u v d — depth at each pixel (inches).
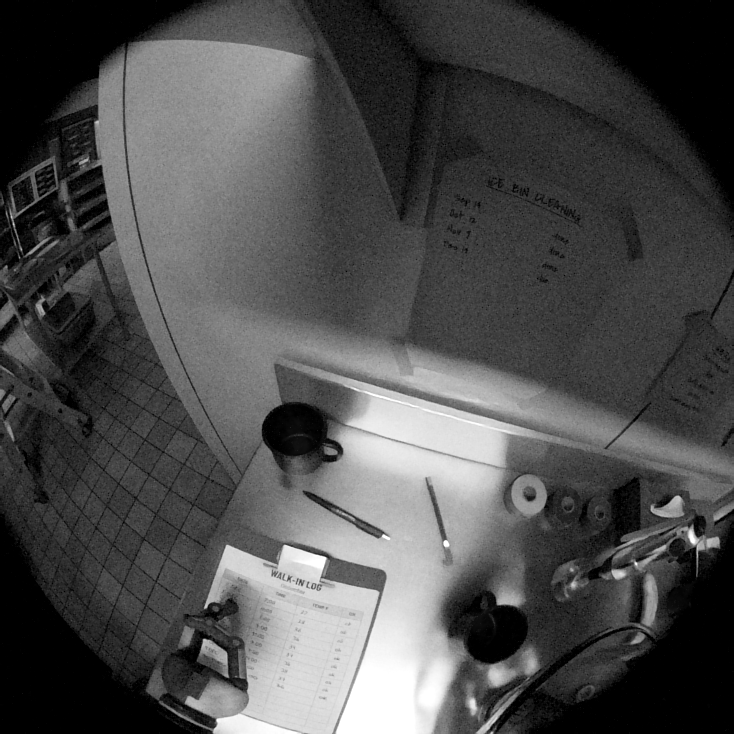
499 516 16.46
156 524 41.21
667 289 7.90
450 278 12.02
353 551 14.87
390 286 13.43
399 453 19.34
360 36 2.46
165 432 54.51
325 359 18.09
